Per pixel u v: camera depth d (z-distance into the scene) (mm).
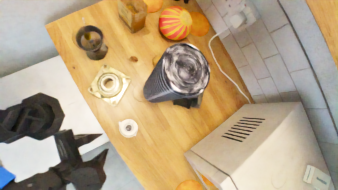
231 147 421
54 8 472
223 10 565
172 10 500
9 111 421
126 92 534
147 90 414
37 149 583
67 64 484
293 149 386
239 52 618
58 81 636
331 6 164
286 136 381
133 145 523
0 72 569
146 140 537
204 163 424
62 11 506
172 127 569
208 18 658
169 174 548
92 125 662
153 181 529
